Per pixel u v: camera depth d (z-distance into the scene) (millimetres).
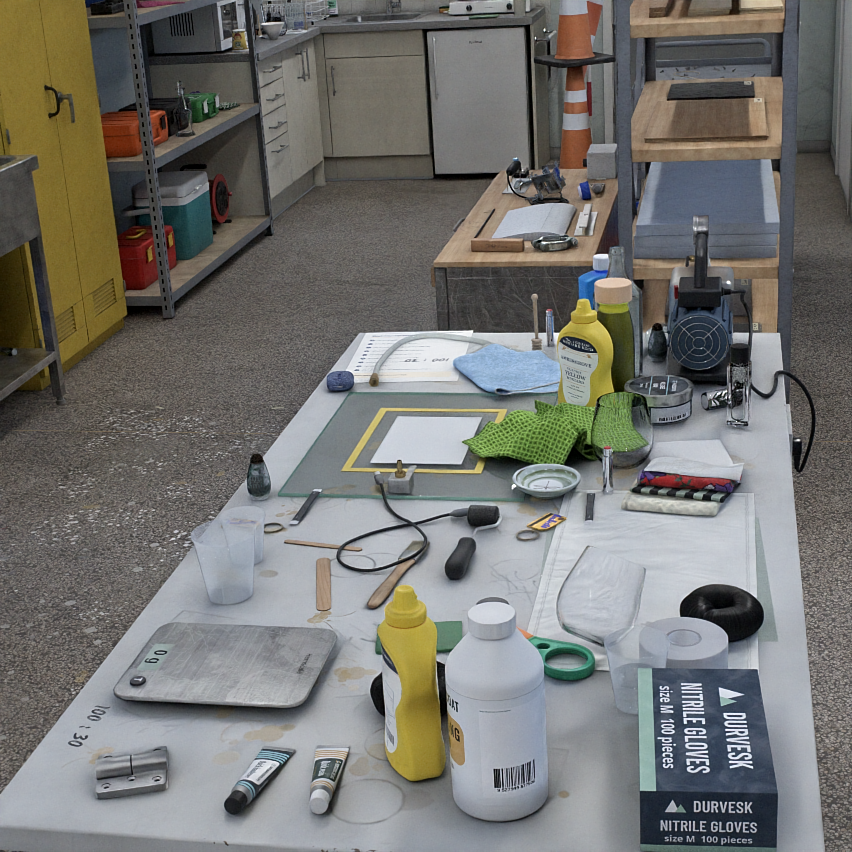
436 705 1445
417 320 5989
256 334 5943
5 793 1490
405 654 1420
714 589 1727
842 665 3284
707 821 1322
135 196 6692
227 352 5740
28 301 5326
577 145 6148
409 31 8363
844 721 3075
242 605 1845
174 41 7398
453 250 3979
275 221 7874
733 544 1919
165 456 4737
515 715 1354
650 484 2065
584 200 4460
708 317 2432
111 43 7099
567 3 5967
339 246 7258
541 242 3918
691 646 1603
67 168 5574
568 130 6146
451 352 2751
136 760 1494
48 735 1588
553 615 1768
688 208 3968
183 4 6319
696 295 2447
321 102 8606
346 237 7428
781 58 4670
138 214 6707
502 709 1349
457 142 8505
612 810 1402
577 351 2343
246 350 5749
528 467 2143
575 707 1576
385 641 1434
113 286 6014
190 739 1564
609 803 1413
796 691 1579
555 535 1977
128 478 4580
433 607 1809
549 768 1473
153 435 4924
